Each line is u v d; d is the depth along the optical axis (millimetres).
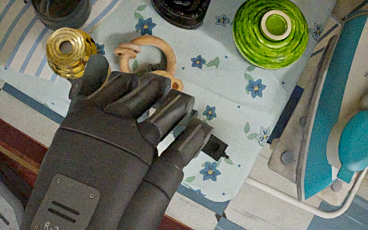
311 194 468
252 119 499
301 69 510
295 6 441
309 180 472
